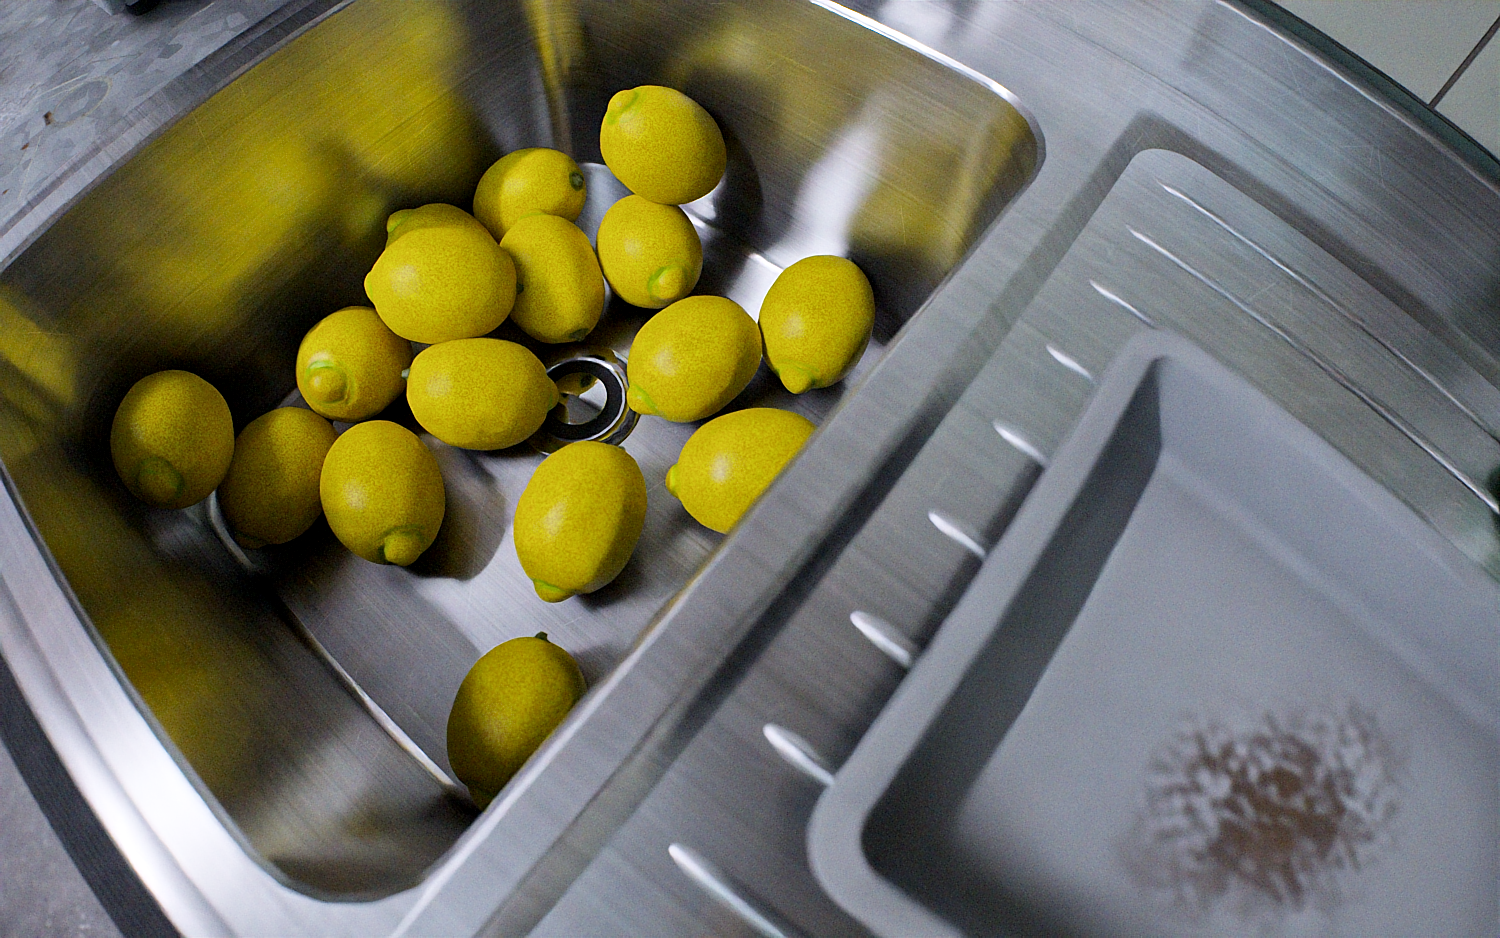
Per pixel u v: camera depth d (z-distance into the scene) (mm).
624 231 483
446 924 186
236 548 450
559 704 367
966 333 279
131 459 339
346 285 491
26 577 215
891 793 209
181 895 178
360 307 455
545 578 408
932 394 268
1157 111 351
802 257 541
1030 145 343
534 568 407
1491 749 217
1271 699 225
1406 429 282
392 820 299
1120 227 319
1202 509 254
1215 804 209
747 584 234
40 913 806
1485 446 285
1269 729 221
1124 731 220
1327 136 319
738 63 440
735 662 227
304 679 367
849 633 236
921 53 360
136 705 203
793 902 201
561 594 417
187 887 180
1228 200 335
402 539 408
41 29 397
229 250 395
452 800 391
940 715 217
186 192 350
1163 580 242
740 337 462
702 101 485
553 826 200
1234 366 290
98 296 334
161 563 321
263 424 414
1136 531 249
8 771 890
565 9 479
